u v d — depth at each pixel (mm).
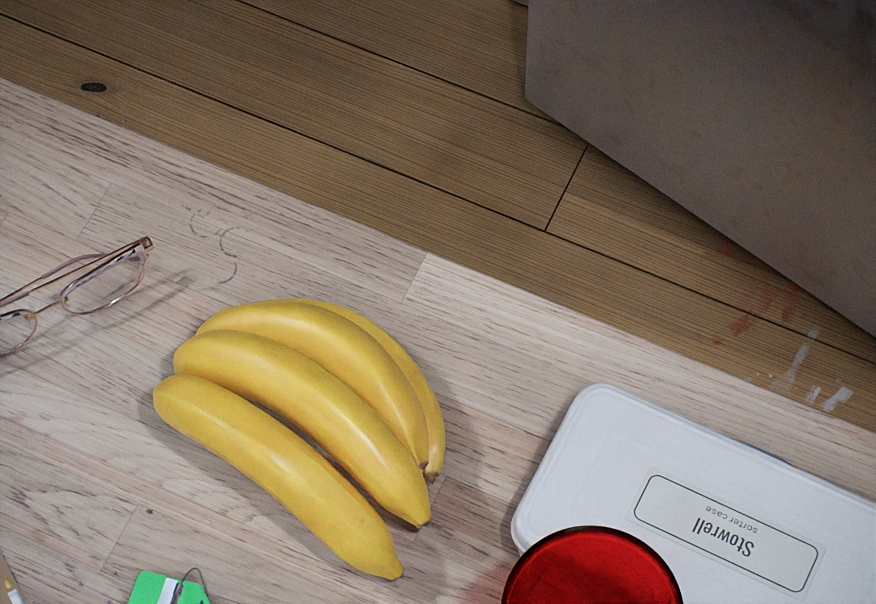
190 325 1191
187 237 1218
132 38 2338
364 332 1118
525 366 1175
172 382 1092
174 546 1129
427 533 1129
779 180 1993
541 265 2193
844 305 2094
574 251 2200
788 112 1888
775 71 1850
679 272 2186
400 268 1206
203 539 1130
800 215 2016
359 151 2263
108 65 2322
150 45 2334
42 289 1204
